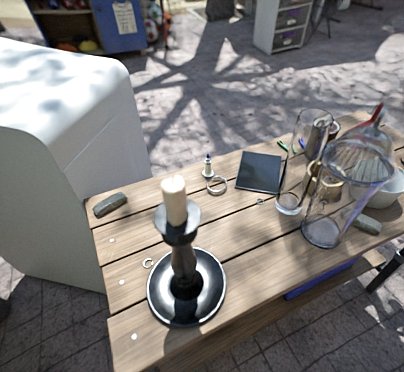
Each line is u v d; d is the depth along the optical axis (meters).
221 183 0.786
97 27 2.672
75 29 3.028
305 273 0.593
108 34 2.728
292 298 1.018
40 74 0.751
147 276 0.587
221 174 0.804
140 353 0.493
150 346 0.500
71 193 0.708
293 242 0.645
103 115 0.764
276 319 0.976
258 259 0.614
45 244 0.987
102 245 0.641
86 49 2.822
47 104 0.651
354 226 0.678
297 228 0.675
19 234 0.976
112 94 0.788
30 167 0.672
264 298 0.556
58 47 2.746
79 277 1.146
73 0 2.718
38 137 0.589
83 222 0.803
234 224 0.679
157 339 0.507
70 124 0.654
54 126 0.621
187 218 0.403
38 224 0.886
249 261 0.611
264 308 1.000
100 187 0.804
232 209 0.712
